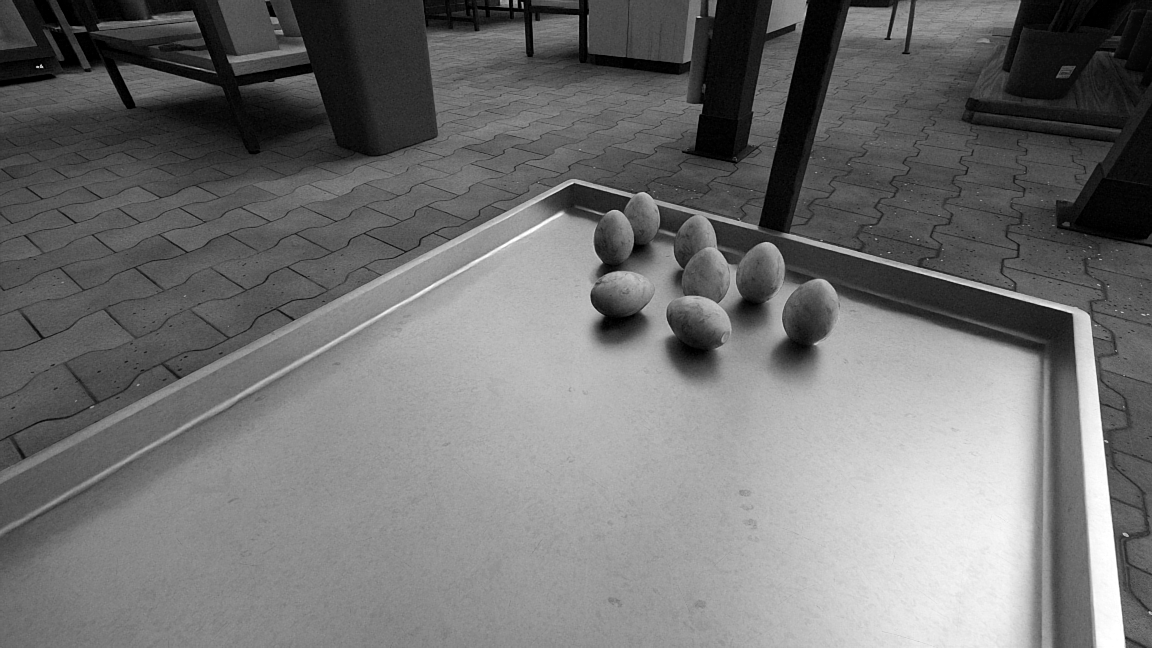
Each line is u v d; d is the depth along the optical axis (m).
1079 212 1.219
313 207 1.394
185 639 0.277
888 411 0.402
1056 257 1.114
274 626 0.282
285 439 0.389
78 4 2.065
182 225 1.316
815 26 0.468
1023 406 0.404
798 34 3.767
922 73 2.628
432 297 0.543
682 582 0.298
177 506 0.344
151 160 1.730
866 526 0.324
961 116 1.992
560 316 0.512
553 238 0.647
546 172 1.578
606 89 2.457
